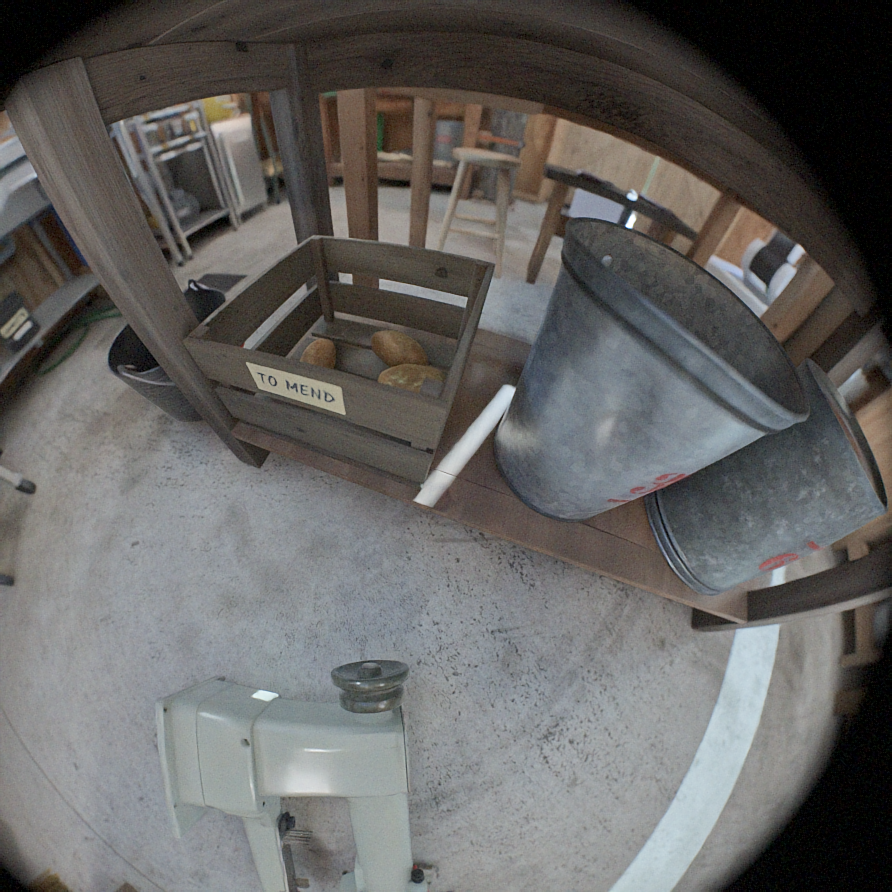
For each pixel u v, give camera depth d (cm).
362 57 20.4
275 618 48.1
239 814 23.2
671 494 35.3
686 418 15.8
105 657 42.8
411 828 31.3
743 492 22.9
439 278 44.5
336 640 46.5
